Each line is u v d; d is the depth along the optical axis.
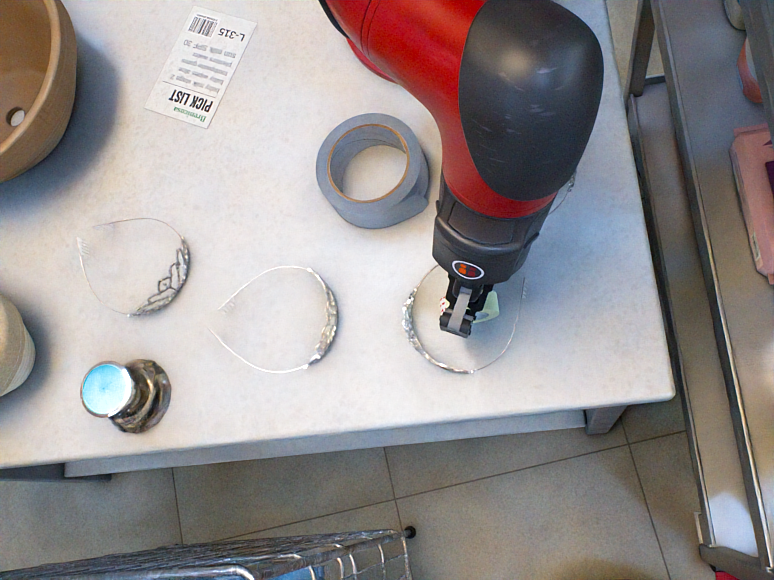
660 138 1.312
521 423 1.300
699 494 1.173
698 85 0.969
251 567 1.516
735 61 0.966
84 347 0.848
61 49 0.798
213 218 0.850
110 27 0.945
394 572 1.453
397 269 0.788
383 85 0.842
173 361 0.820
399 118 0.828
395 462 1.502
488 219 0.512
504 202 0.492
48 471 1.429
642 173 1.300
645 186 1.287
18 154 0.793
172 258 0.849
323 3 0.482
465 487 1.461
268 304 0.811
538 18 0.418
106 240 0.874
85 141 0.913
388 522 1.477
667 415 1.411
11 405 0.851
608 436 1.425
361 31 0.473
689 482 1.376
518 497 1.435
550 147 0.440
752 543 1.136
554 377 0.727
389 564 1.459
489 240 0.504
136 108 0.908
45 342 0.860
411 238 0.792
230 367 0.803
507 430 1.302
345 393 0.769
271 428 0.778
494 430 1.307
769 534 0.812
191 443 0.794
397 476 1.494
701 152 0.948
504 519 1.432
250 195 0.846
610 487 1.404
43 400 0.843
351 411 0.763
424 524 1.462
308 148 0.844
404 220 0.799
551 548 1.402
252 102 0.874
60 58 0.795
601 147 0.770
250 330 0.808
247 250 0.831
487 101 0.424
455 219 0.511
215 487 1.571
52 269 0.881
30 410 0.844
